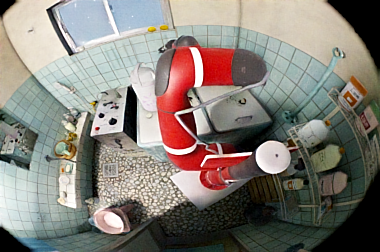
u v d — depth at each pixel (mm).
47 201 510
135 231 484
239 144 1037
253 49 656
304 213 273
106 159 1313
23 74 554
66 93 1009
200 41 773
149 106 816
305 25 175
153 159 1272
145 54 836
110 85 1056
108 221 654
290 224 314
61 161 914
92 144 1413
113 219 672
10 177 305
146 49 797
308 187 357
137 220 837
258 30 494
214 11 522
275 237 247
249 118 741
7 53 277
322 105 314
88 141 1351
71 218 605
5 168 298
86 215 811
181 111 260
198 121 774
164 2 497
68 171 828
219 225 728
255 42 594
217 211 839
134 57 845
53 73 761
